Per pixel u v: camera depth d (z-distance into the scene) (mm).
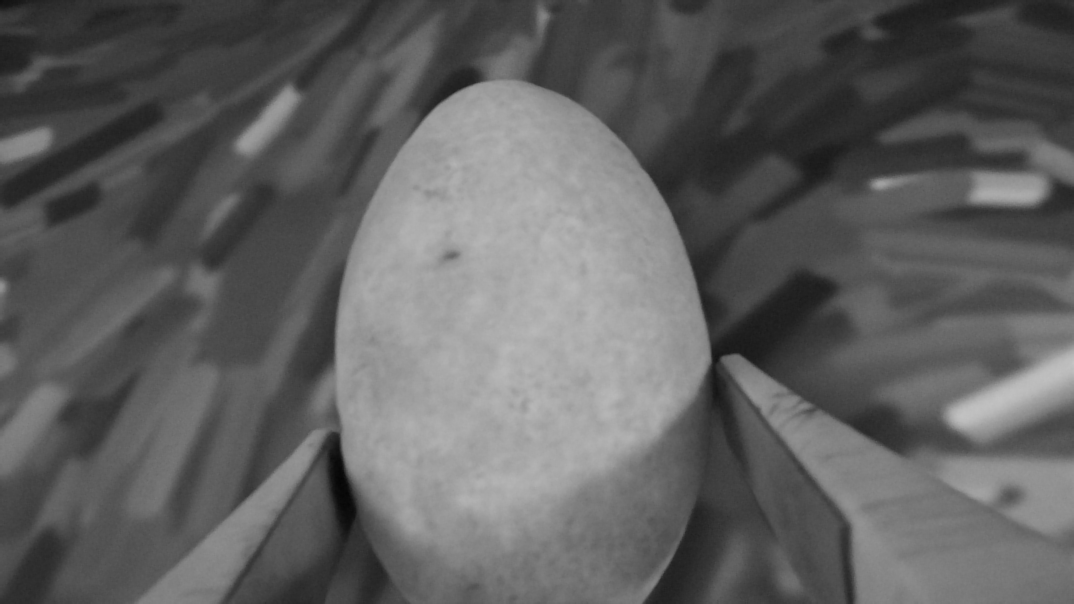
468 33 237
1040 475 159
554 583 117
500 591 117
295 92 233
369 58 237
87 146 232
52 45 255
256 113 231
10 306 207
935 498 85
